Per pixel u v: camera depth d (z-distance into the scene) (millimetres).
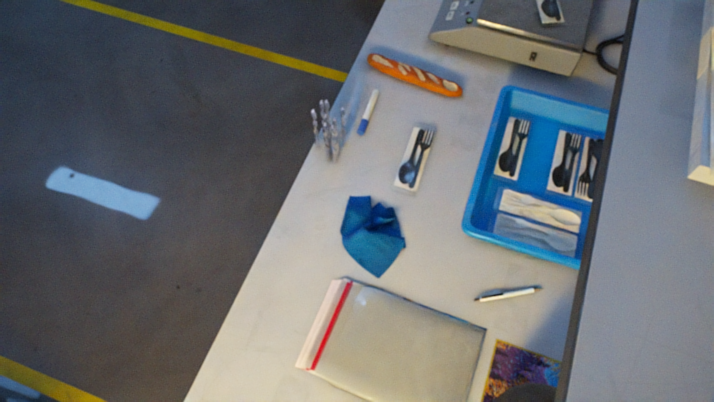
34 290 1852
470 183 1174
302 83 2288
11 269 1890
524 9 1268
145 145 2140
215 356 999
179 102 2244
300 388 970
